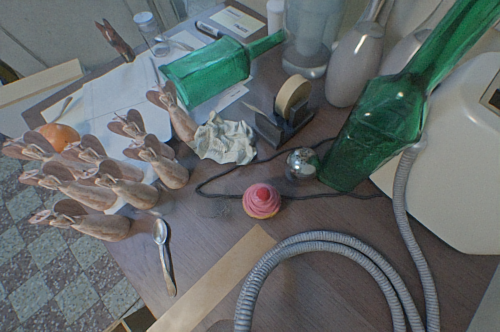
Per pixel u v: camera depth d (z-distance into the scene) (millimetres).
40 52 865
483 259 301
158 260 294
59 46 898
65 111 393
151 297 276
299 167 279
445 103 183
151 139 255
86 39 953
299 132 381
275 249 288
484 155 174
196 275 288
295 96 307
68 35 895
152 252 298
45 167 230
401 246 308
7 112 741
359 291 284
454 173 207
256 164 354
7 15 728
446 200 239
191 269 291
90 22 921
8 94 730
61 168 247
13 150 242
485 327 273
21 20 762
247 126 363
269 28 446
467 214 229
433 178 231
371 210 328
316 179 346
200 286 283
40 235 1017
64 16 843
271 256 256
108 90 411
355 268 295
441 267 297
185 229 312
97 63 1057
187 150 363
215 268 292
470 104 169
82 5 861
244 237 309
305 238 294
